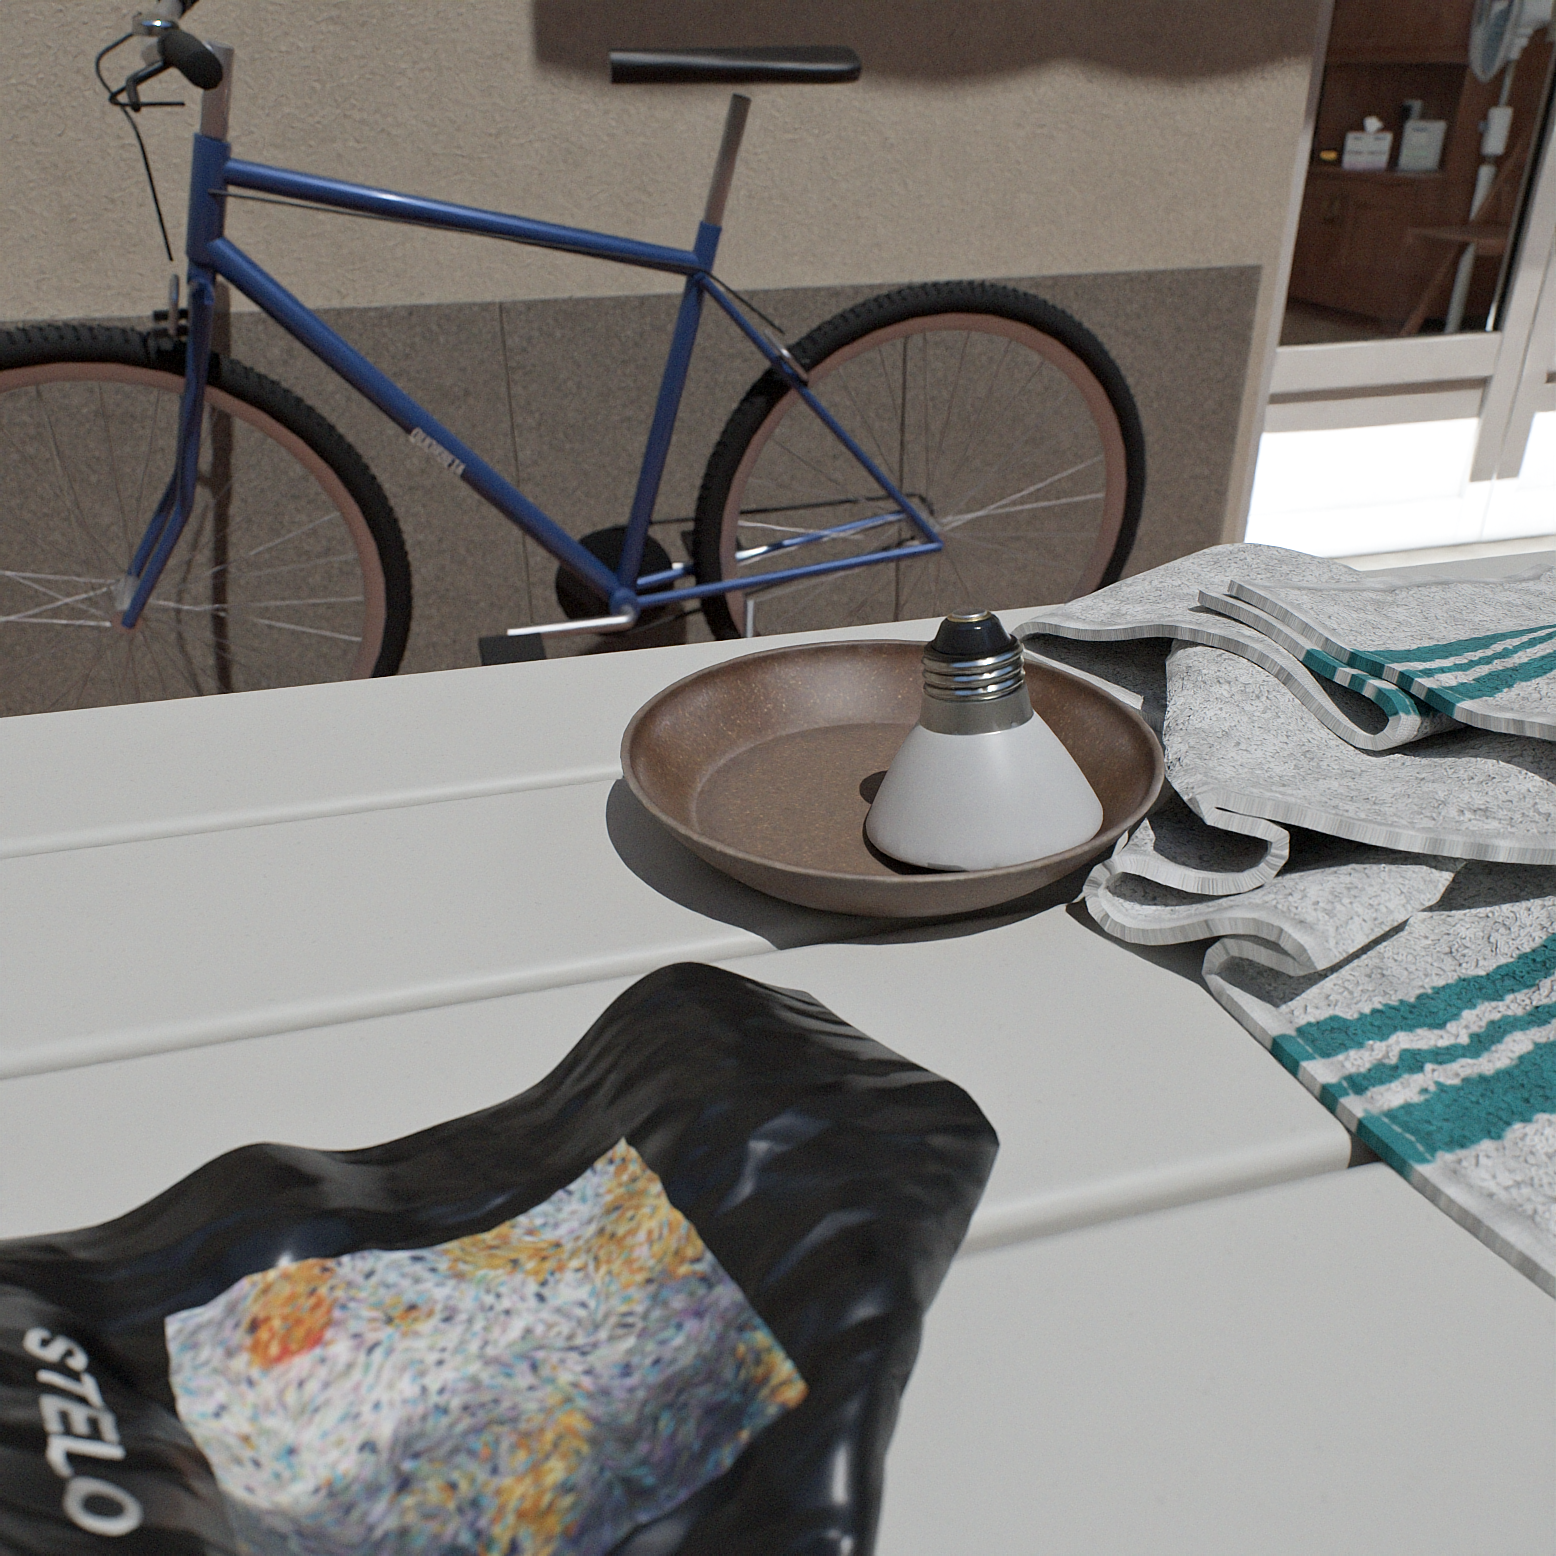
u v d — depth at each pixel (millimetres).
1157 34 2057
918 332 1735
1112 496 1948
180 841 372
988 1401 213
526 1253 237
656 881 351
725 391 2118
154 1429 190
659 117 1925
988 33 1992
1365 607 433
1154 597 469
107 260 1825
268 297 1494
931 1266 217
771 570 2274
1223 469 2419
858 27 1942
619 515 2162
